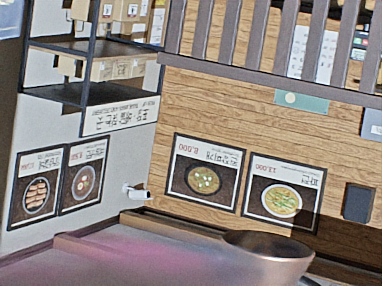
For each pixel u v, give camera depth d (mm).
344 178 7062
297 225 7213
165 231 7137
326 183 7113
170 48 3506
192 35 7375
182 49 7415
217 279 59
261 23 3375
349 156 7034
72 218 6749
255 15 3380
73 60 5926
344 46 3280
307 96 7095
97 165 6873
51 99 5728
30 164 6137
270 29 7152
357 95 3276
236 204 7361
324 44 7013
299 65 7095
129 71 6255
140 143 7393
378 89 6653
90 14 5724
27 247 6322
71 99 5777
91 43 5595
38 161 6209
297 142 7161
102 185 6973
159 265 58
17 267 61
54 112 6272
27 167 6115
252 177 7302
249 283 64
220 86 7334
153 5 7083
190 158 7467
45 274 57
